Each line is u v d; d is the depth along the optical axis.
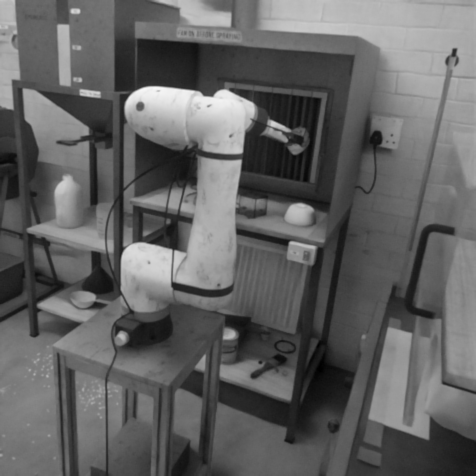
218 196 1.070
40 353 2.280
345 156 1.607
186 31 1.564
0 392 2.004
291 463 1.779
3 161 2.365
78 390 2.057
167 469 1.215
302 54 1.897
